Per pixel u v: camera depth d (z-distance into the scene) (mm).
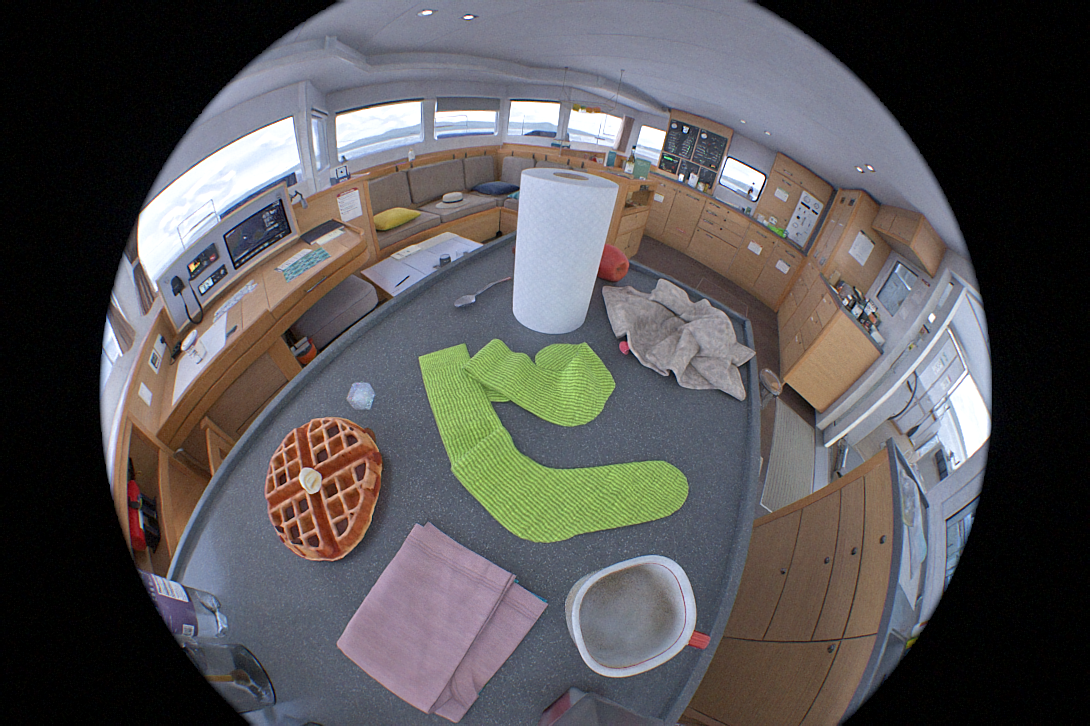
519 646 184
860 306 1025
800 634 337
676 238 3002
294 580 168
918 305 494
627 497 282
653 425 349
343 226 1022
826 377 1433
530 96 1876
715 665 539
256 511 196
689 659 171
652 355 397
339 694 97
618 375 393
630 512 273
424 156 1915
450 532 246
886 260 859
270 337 645
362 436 265
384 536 230
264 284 722
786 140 1063
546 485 285
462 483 266
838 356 1274
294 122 502
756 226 2191
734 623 663
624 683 160
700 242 2824
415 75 978
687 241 2931
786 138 1021
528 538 251
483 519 259
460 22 389
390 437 297
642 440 334
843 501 541
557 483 287
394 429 304
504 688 152
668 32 349
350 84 693
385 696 117
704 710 357
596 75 1432
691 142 2122
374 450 267
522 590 211
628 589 193
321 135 955
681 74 852
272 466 212
